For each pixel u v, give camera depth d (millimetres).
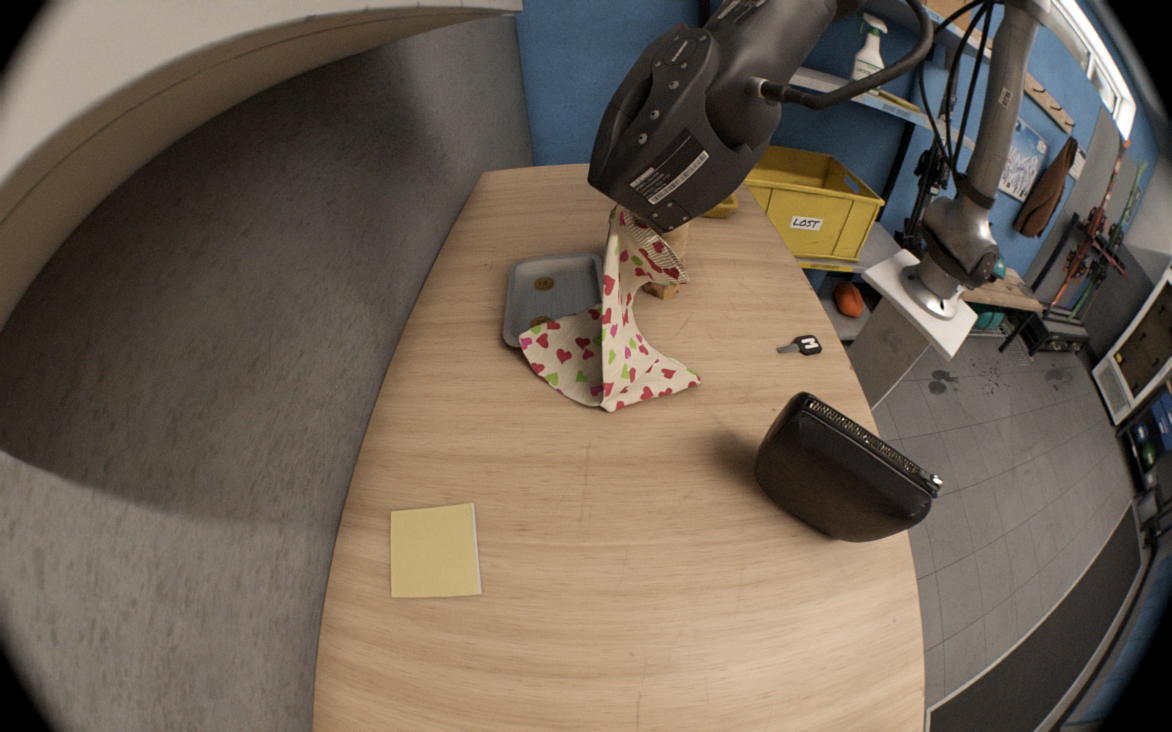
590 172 210
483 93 638
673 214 217
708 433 301
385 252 361
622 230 248
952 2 267
